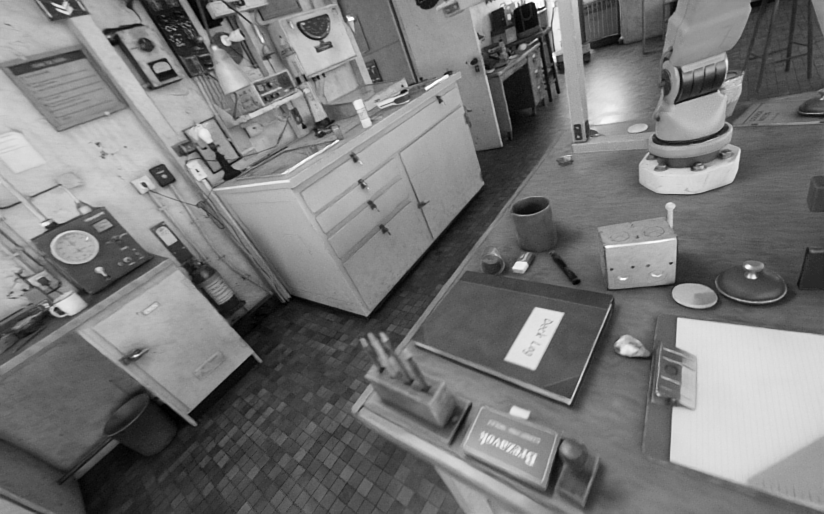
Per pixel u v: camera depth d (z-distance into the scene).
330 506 1.324
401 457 1.380
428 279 2.296
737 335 0.451
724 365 0.428
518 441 0.434
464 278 0.726
